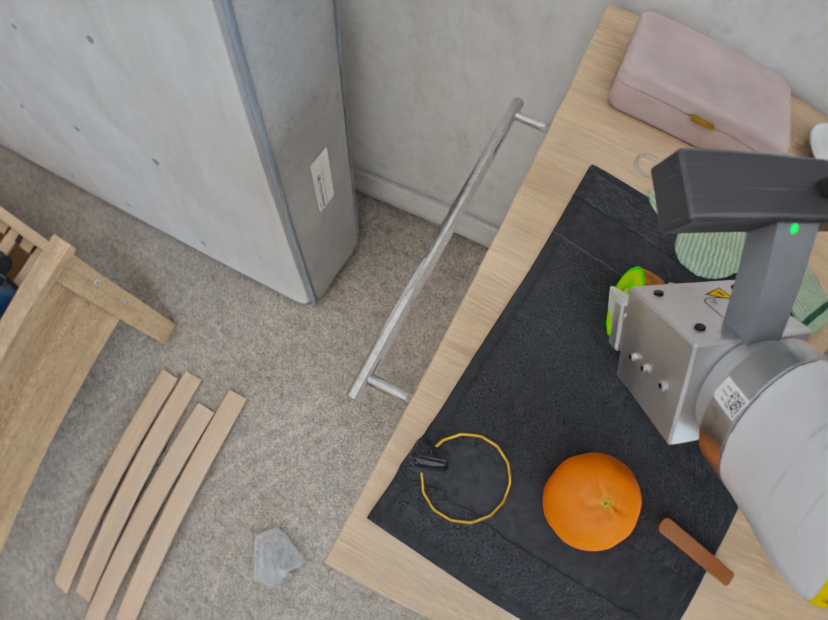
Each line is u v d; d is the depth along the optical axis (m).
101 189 1.158
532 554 0.293
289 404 1.089
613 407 0.322
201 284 1.196
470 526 0.301
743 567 0.280
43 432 0.842
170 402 1.084
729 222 0.158
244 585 0.958
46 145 1.082
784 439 0.141
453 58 0.703
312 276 0.983
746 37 0.416
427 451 0.311
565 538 0.266
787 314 0.182
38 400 0.801
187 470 1.025
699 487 0.300
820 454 0.124
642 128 0.405
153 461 1.033
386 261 1.193
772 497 0.139
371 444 1.053
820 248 0.360
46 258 0.719
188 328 1.158
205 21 0.444
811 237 0.162
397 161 1.067
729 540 0.288
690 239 0.354
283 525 1.001
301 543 0.987
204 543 0.989
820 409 0.135
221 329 1.154
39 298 0.703
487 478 0.311
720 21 0.420
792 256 0.166
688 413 0.210
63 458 1.057
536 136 0.775
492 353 0.338
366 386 0.445
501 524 0.301
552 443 0.316
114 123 0.776
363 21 0.710
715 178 0.156
